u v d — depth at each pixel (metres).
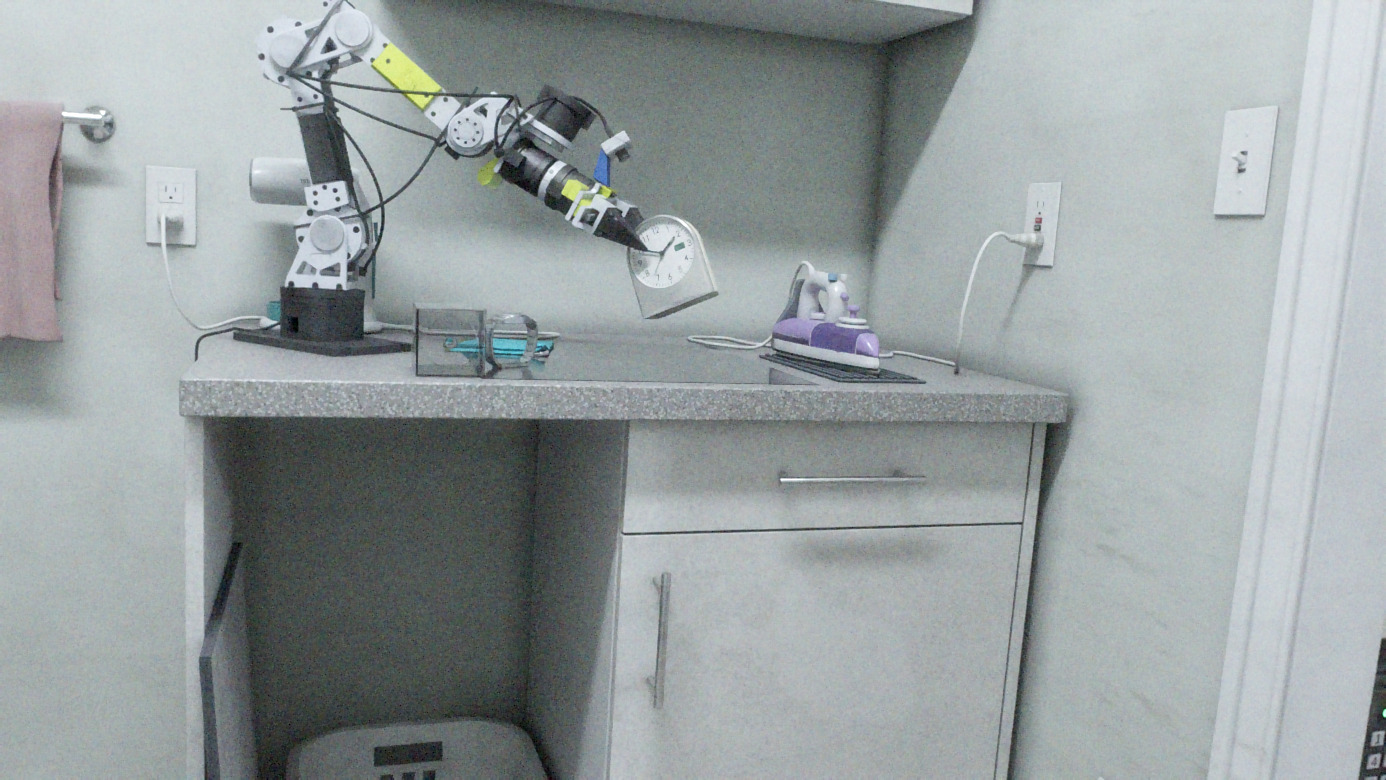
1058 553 1.461
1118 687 1.345
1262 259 1.146
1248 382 1.161
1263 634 1.124
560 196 1.374
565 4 1.743
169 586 1.697
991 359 1.618
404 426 1.772
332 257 1.375
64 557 1.644
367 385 1.142
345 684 1.806
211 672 1.119
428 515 1.806
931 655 1.461
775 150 1.896
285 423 1.714
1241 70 1.176
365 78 1.673
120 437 1.643
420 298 1.749
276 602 1.751
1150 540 1.297
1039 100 1.516
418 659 1.838
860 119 1.937
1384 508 1.104
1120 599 1.345
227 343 1.385
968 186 1.684
